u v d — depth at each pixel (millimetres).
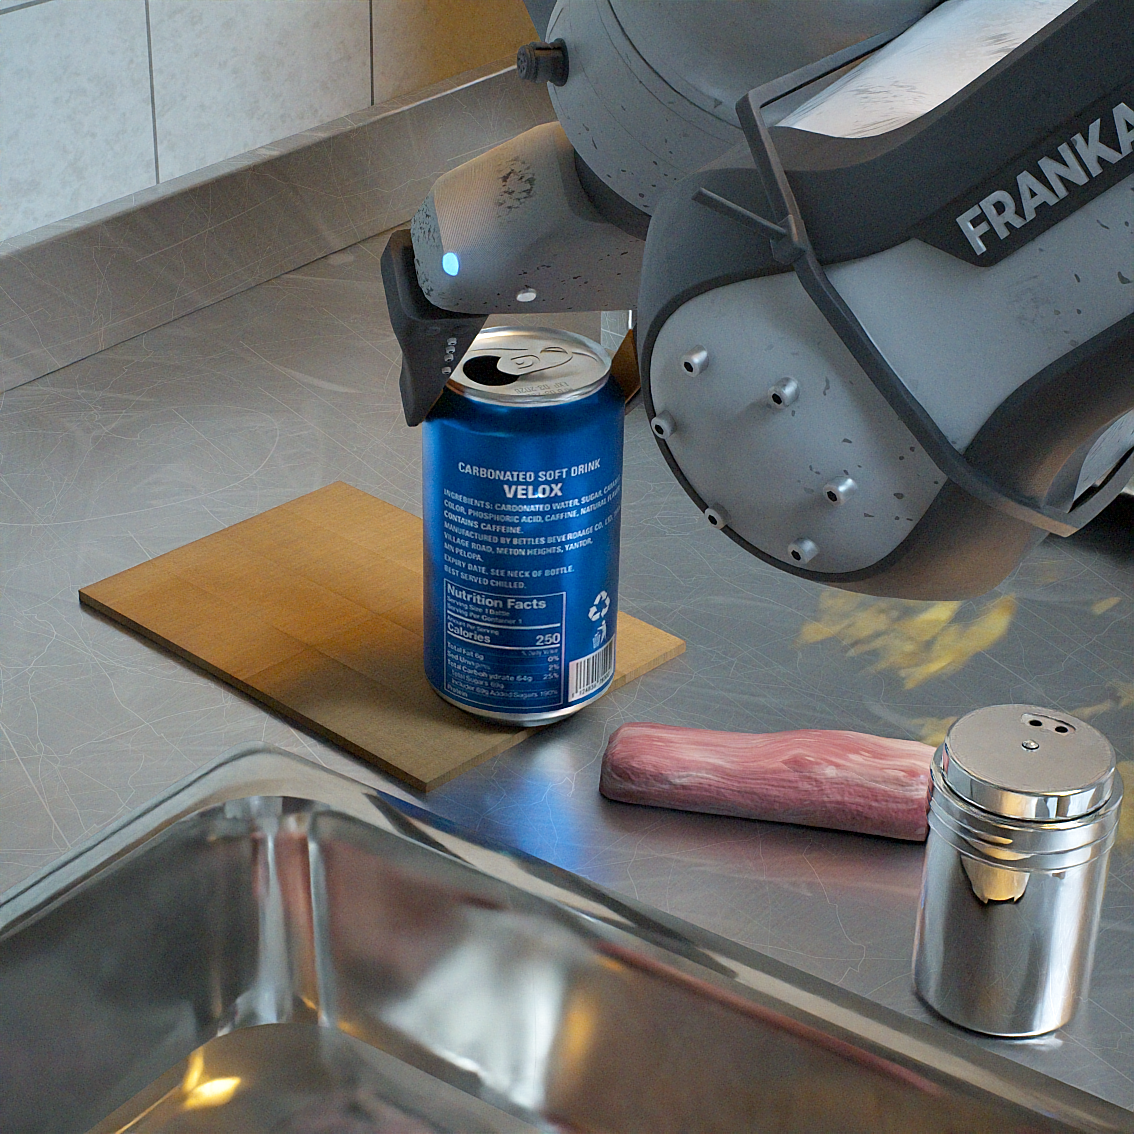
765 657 852
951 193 409
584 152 596
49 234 1030
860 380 439
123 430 1003
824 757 752
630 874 736
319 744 796
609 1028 612
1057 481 443
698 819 763
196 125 1115
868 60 490
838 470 452
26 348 1034
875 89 469
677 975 596
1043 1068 661
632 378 769
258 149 1133
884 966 699
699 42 547
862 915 720
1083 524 455
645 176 587
